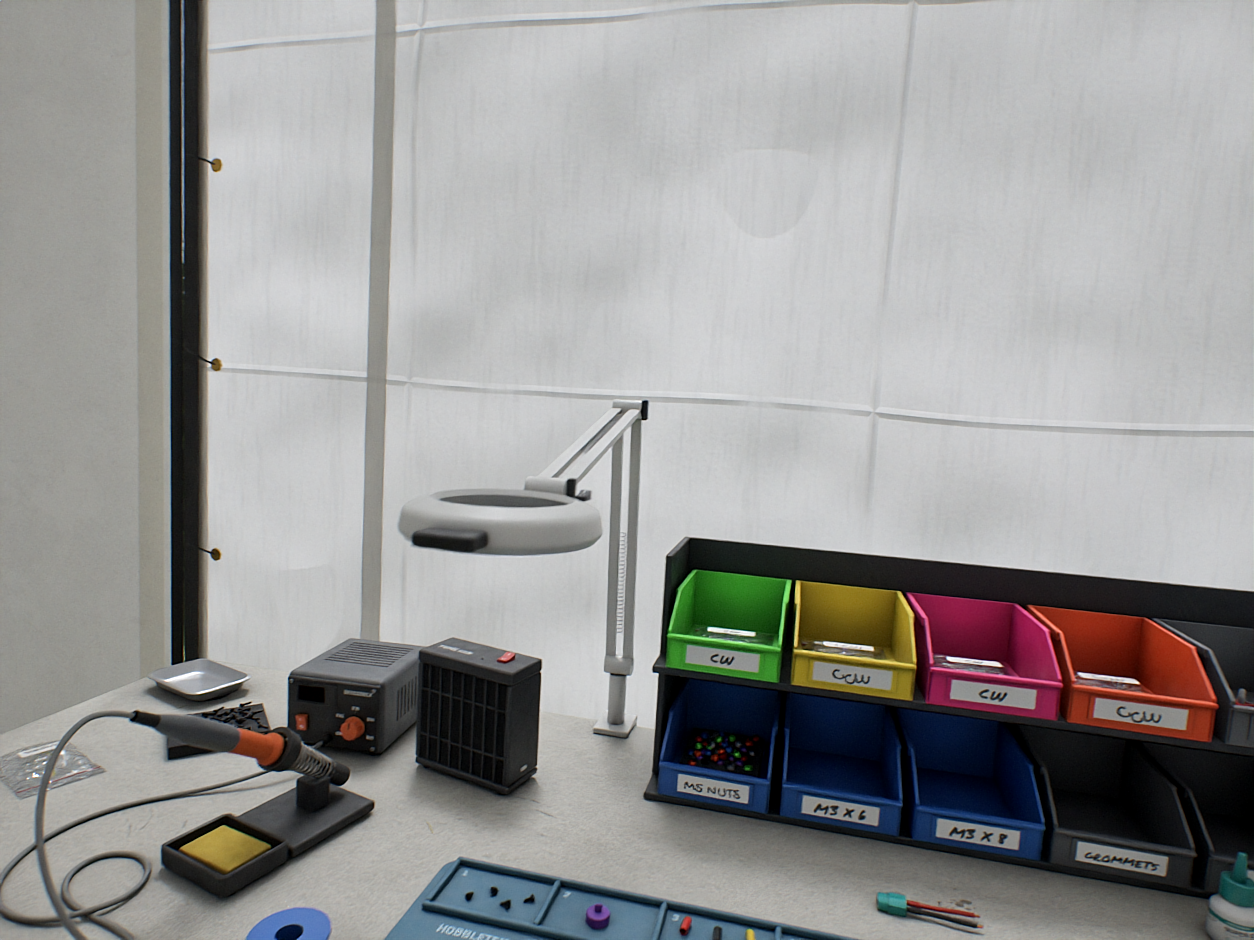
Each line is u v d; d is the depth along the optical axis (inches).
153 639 46.53
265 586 44.24
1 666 49.67
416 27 39.20
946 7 33.48
